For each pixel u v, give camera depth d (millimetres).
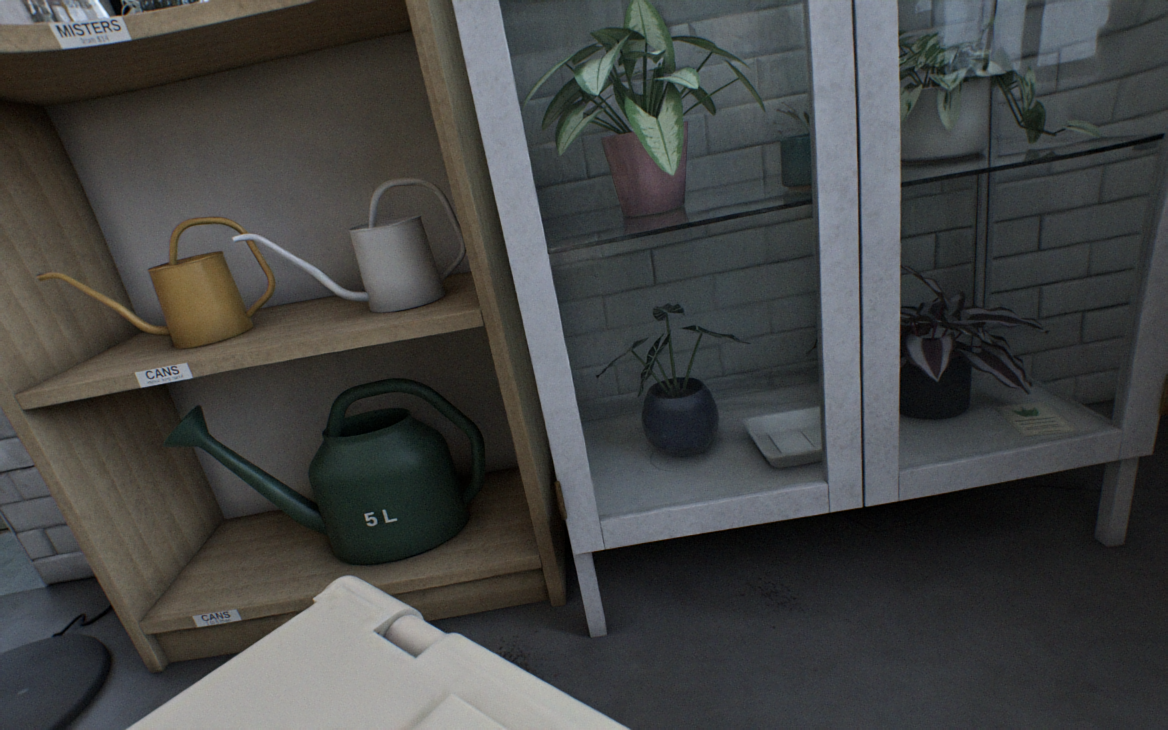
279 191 1085
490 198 991
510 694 298
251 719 310
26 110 992
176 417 1217
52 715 985
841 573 997
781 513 872
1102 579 887
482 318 861
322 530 1093
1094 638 802
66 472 938
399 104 1043
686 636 933
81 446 975
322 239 1116
